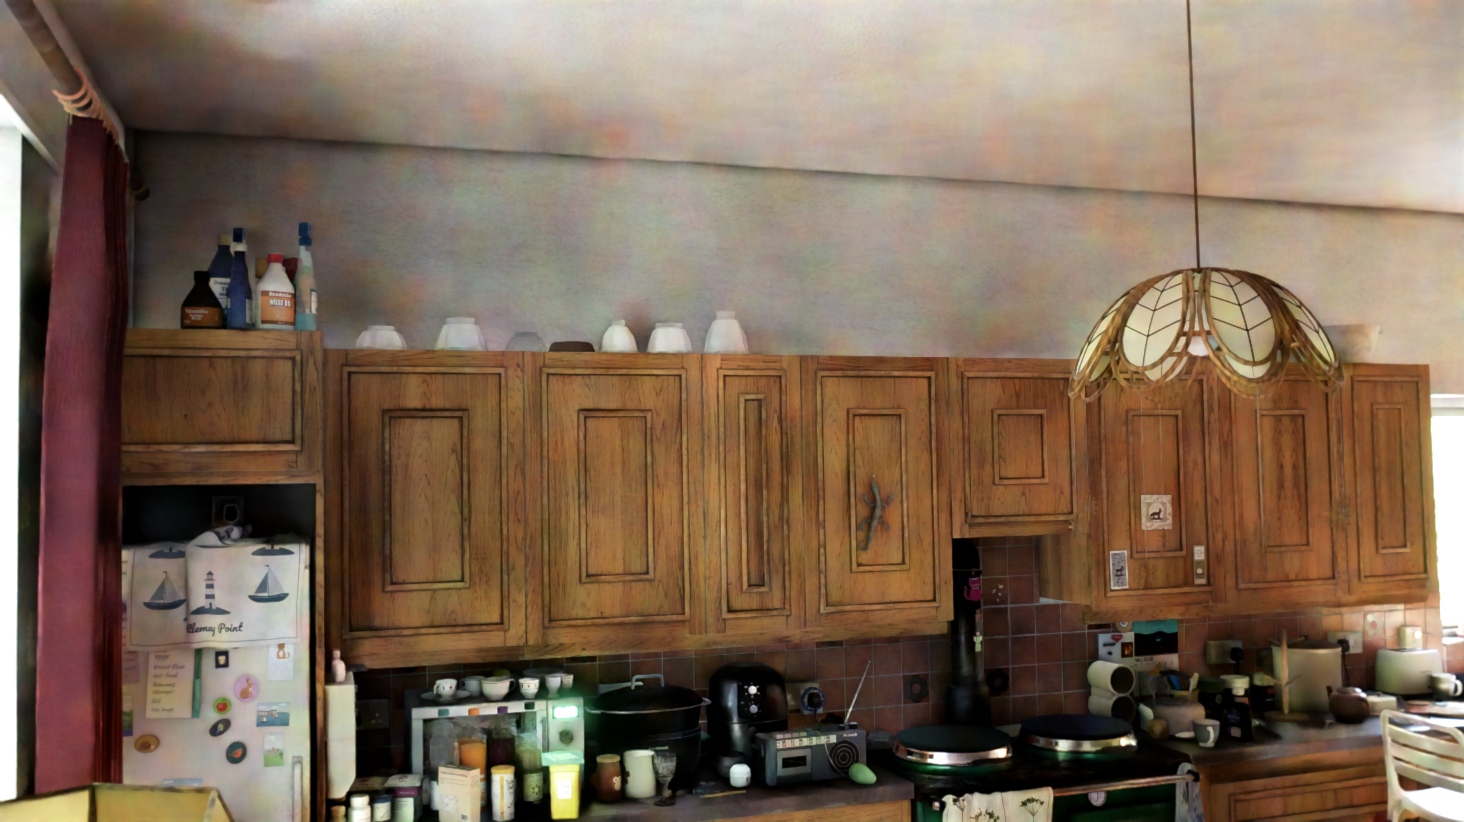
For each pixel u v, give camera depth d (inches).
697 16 117.96
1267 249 203.11
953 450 168.20
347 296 158.30
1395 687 195.91
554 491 151.36
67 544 92.87
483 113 147.91
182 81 133.74
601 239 168.88
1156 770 159.98
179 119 147.64
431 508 146.78
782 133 159.04
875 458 164.65
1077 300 191.44
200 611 121.30
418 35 121.52
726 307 173.86
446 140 159.33
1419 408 193.36
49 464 92.44
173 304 151.92
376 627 144.17
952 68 134.48
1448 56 132.58
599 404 153.63
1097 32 124.01
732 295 174.23
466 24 118.85
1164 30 123.69
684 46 126.15
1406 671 195.31
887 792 149.31
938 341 183.73
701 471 157.17
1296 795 169.22
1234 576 181.22
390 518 145.19
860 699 176.65
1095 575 174.01
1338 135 164.02
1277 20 121.28
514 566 149.37
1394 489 191.30
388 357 146.13
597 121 152.17
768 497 159.72
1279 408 185.32
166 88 135.98
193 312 124.56
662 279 171.22
